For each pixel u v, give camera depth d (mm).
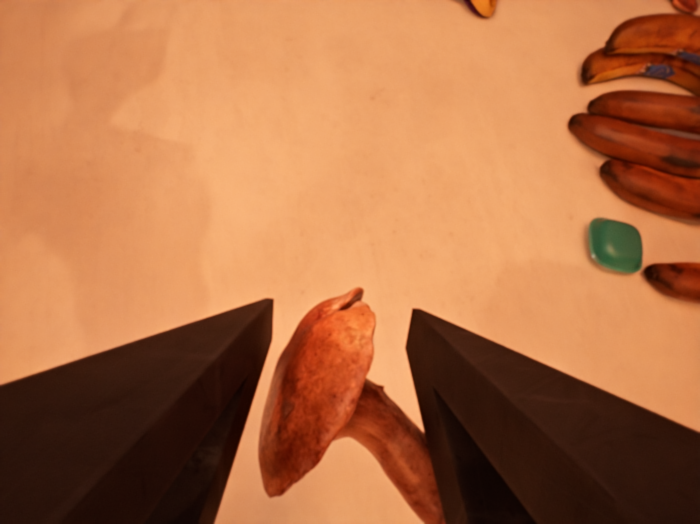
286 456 75
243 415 81
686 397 355
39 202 325
